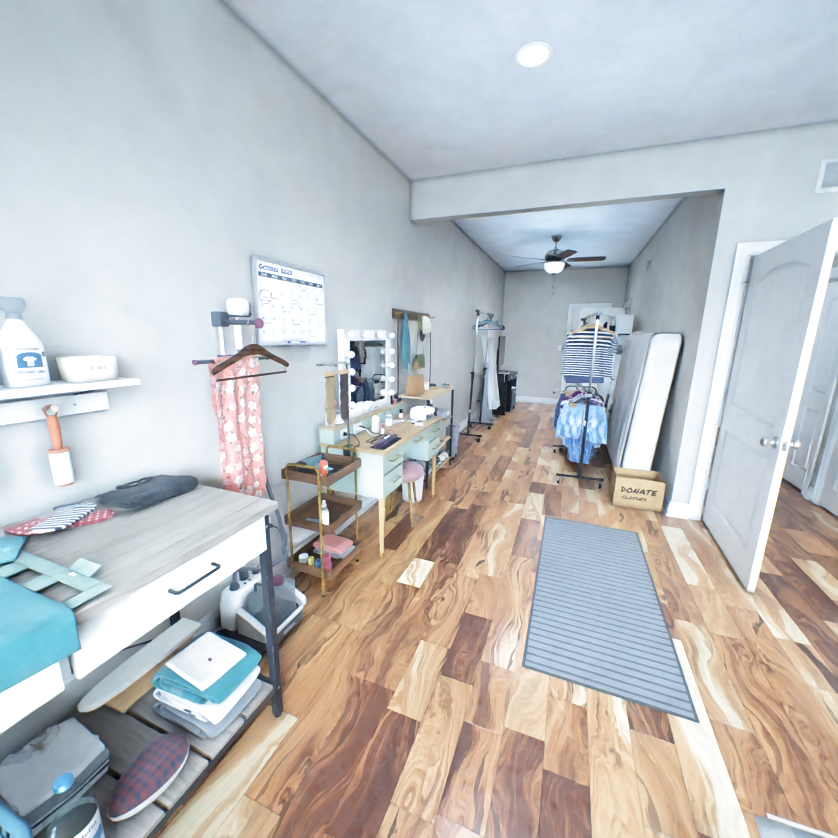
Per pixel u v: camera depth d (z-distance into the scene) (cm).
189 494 135.8
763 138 257.5
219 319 161.4
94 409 131.0
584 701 157.1
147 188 141.6
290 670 169.3
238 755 135.0
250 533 123.5
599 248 603.4
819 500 346.8
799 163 253.4
